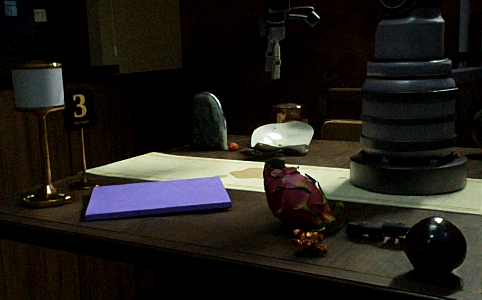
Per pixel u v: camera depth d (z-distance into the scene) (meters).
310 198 0.846
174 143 2.425
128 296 2.241
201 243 0.838
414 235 0.689
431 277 0.697
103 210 0.981
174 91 2.406
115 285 2.177
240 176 1.240
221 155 1.482
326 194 1.072
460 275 0.700
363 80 2.097
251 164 1.354
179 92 2.434
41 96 1.031
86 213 0.970
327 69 2.156
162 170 1.325
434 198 1.027
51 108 1.040
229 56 2.348
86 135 2.012
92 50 2.093
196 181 1.126
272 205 0.863
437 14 1.076
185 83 2.465
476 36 1.897
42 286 1.892
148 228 0.914
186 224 0.928
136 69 2.226
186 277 2.548
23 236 0.964
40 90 1.029
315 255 0.777
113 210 0.978
